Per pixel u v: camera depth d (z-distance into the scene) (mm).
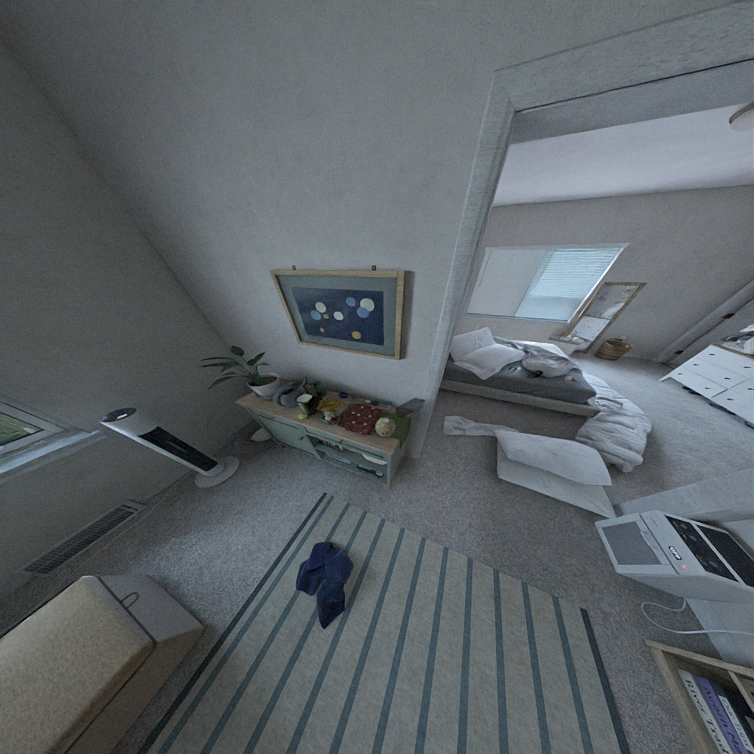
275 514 1206
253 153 570
